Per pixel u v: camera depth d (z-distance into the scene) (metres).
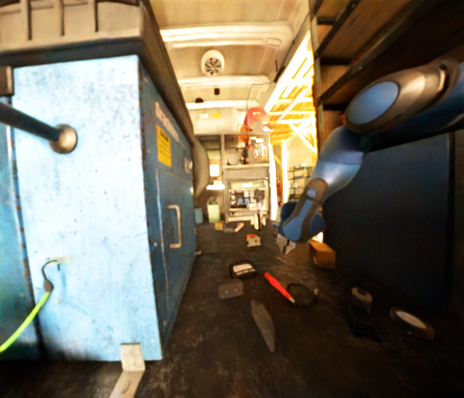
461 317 0.263
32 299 0.231
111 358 0.234
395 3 0.403
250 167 1.415
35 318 0.232
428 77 0.150
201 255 0.712
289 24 0.906
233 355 0.253
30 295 0.229
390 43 0.338
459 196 0.255
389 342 0.249
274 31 0.932
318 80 0.606
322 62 0.602
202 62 1.162
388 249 0.383
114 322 0.230
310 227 0.374
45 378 0.220
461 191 0.252
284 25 0.913
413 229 0.327
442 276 0.281
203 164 0.791
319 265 0.526
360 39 0.517
